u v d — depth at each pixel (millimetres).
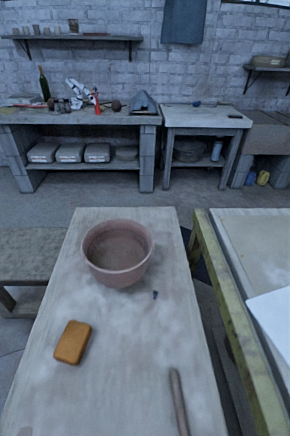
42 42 1834
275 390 332
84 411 330
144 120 1687
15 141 1826
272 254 539
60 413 328
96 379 363
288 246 561
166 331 426
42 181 2350
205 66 1985
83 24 1764
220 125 1776
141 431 314
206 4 1659
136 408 334
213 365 843
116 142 2456
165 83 2073
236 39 1858
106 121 1684
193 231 708
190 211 1973
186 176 2493
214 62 1966
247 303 436
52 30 1783
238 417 712
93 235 515
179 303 474
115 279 436
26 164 2012
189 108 2063
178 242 620
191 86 2096
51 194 2152
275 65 1753
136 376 367
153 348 402
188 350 400
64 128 2332
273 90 2132
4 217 1860
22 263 670
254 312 420
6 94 2095
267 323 402
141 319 445
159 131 2384
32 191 2155
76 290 494
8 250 710
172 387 347
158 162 2640
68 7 1692
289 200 2147
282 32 1823
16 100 1822
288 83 2093
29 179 2069
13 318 1174
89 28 1782
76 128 2339
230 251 547
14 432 307
